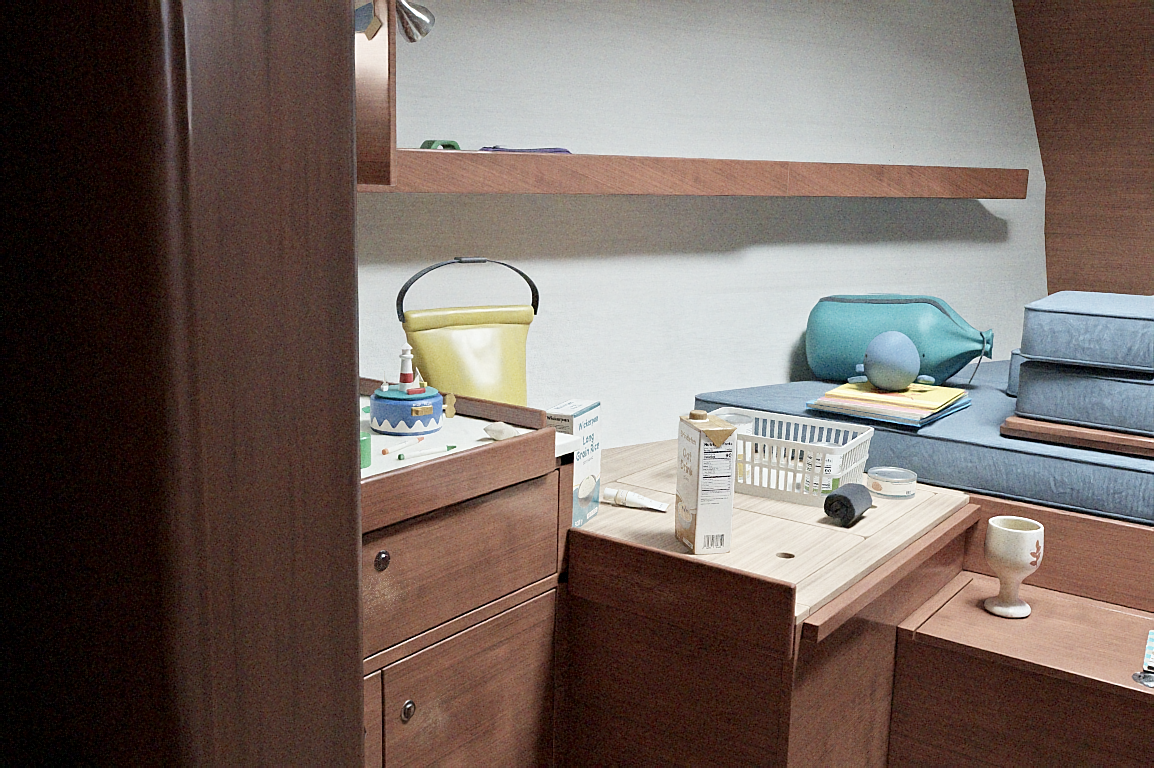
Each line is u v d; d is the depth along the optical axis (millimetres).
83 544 139
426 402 1576
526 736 1605
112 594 137
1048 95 3014
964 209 2896
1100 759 1610
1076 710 1620
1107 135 2942
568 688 1680
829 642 1535
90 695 144
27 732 156
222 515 129
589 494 1783
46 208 133
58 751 148
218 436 127
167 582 129
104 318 129
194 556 127
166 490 127
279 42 127
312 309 136
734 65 2528
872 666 1693
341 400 141
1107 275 2990
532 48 2236
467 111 2139
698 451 1617
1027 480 1944
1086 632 1752
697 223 2456
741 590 1458
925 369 2355
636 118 2365
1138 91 2885
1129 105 2902
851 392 2178
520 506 1521
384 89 1710
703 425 1633
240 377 128
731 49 2527
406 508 1320
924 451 2047
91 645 142
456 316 1833
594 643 1637
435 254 2107
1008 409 2230
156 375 125
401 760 1392
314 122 132
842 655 1582
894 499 1952
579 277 2289
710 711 1531
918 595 1830
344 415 142
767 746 1484
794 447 1894
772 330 2571
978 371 2673
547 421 1709
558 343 2252
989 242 2959
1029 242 3042
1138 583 1845
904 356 2129
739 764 1515
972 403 2277
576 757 1690
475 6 2171
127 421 129
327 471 141
